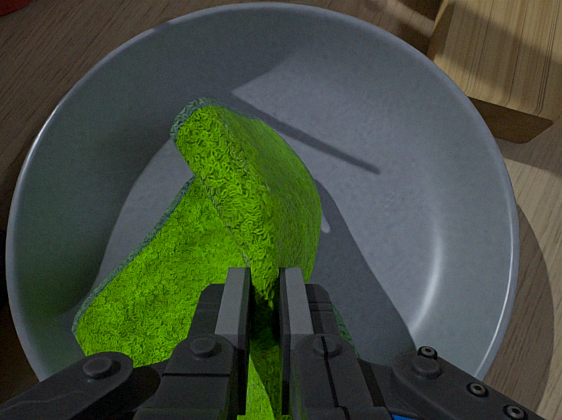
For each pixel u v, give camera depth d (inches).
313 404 2.70
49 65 9.86
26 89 9.69
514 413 2.63
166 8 10.31
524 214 8.95
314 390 2.83
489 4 8.89
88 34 10.10
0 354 8.13
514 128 8.86
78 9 10.29
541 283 8.56
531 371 8.10
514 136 9.13
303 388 2.84
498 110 8.47
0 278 7.80
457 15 8.81
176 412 2.38
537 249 8.75
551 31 8.72
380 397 3.04
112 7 10.31
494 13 8.83
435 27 9.79
